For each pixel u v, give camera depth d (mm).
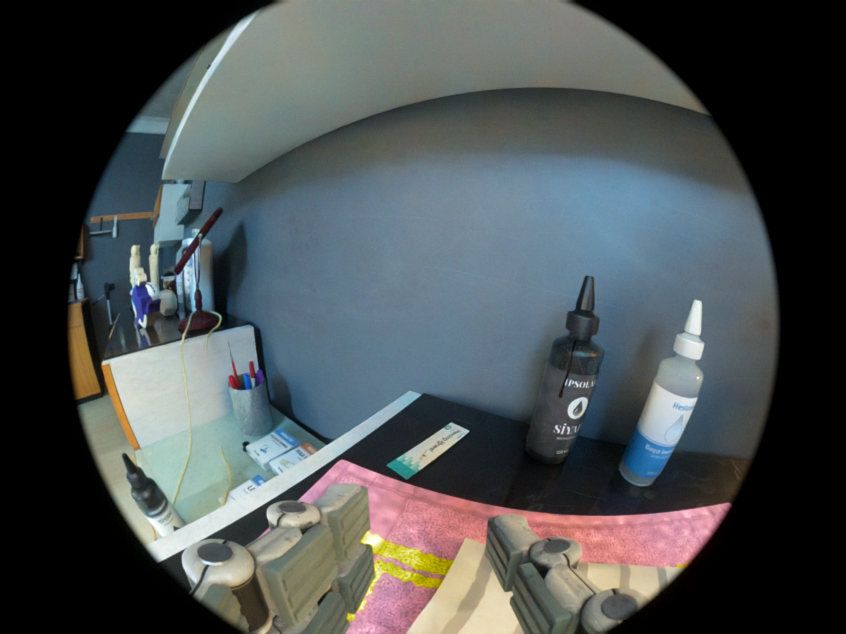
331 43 134
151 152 1232
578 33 90
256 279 522
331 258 381
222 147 309
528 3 75
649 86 111
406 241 312
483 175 250
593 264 215
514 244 251
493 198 251
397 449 204
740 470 99
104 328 1226
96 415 834
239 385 433
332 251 378
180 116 458
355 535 63
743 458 121
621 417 219
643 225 179
